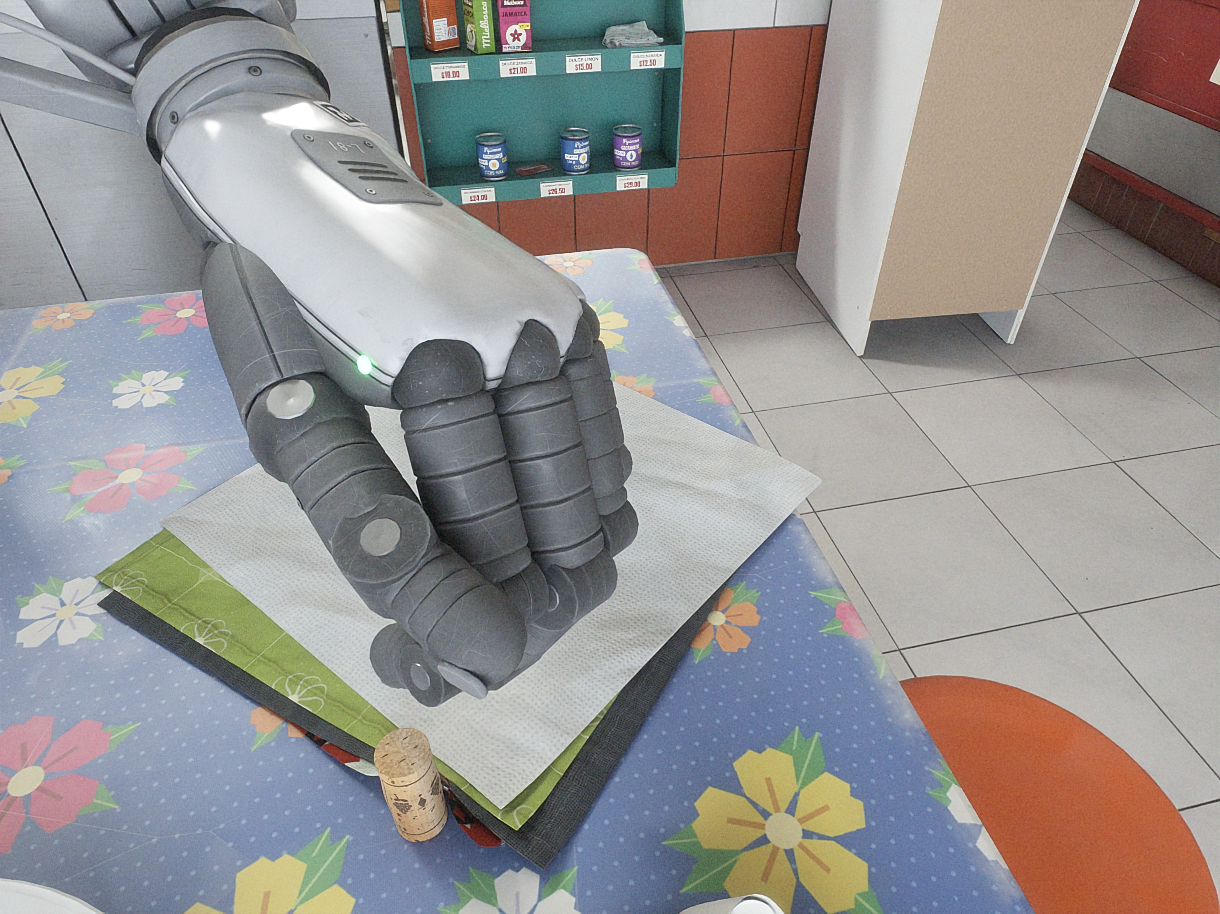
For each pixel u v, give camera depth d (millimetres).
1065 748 667
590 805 314
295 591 391
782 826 309
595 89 1943
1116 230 2507
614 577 253
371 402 219
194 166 245
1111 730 1181
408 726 335
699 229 2245
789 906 287
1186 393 1838
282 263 222
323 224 224
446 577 190
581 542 241
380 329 208
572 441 240
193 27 261
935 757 331
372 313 210
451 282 223
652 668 361
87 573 406
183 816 311
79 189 1827
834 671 363
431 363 207
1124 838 611
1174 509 1542
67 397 522
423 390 208
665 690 355
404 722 336
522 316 231
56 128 1743
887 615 1343
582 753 329
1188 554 1452
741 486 451
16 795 317
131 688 355
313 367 218
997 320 2016
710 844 303
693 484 453
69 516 437
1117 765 653
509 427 233
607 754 329
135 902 287
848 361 1933
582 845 303
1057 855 601
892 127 1668
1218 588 1391
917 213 1724
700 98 2020
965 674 1255
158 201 1881
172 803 315
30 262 1900
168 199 1883
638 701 348
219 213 236
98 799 316
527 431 231
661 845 303
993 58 1539
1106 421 1754
